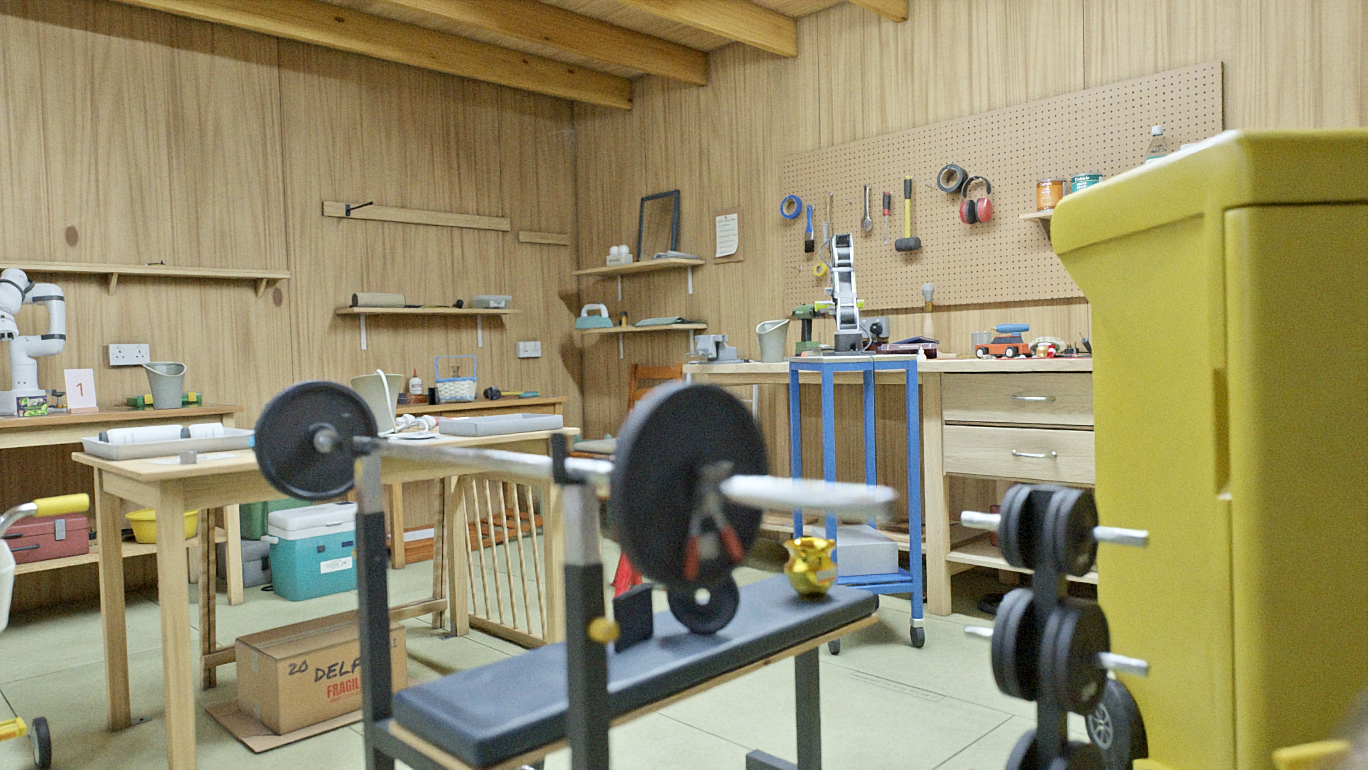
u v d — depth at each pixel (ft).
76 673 9.345
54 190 12.085
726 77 15.159
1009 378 9.646
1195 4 10.087
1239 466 5.001
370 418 5.767
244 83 13.769
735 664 5.193
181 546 6.482
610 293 17.584
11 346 11.076
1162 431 5.799
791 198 13.983
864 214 13.059
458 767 4.129
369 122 15.164
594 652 3.668
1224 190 5.050
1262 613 4.928
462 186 16.404
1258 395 4.910
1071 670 4.587
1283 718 4.938
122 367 12.646
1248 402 4.936
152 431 7.956
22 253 11.842
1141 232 5.954
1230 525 5.109
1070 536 4.630
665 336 16.522
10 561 5.187
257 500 6.879
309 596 11.997
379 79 15.286
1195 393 5.449
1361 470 4.950
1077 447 9.164
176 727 6.463
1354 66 9.092
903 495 13.077
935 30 12.374
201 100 13.347
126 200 12.674
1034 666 4.902
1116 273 6.280
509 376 17.121
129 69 12.695
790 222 14.218
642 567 2.999
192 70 13.261
